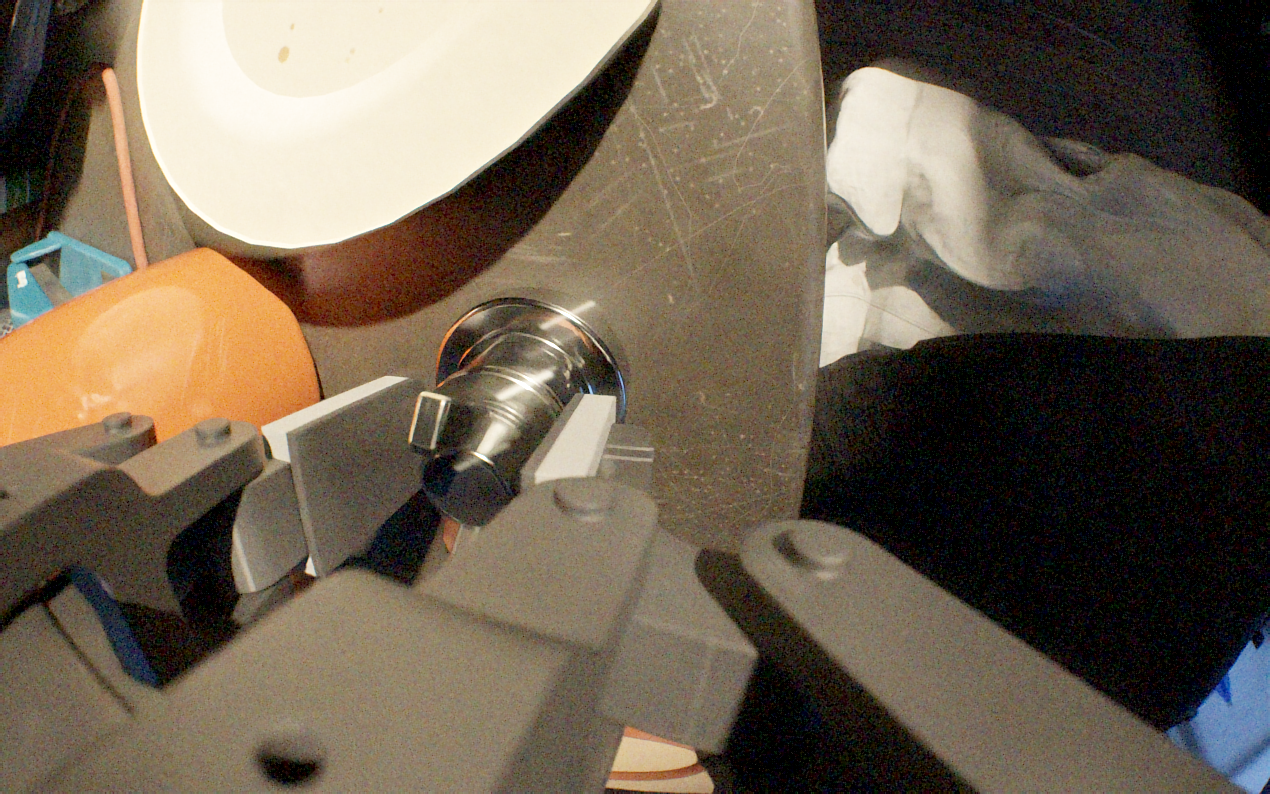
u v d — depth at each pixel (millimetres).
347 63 74
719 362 100
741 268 91
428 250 97
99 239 107
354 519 60
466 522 73
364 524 63
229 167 76
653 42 73
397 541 143
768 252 88
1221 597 64
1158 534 122
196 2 58
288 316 102
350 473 60
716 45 72
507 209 91
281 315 100
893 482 361
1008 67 548
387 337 108
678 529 122
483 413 67
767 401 103
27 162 90
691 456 111
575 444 54
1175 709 68
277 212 79
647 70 76
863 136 279
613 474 56
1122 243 167
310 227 80
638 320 98
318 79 76
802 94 75
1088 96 512
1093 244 185
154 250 106
